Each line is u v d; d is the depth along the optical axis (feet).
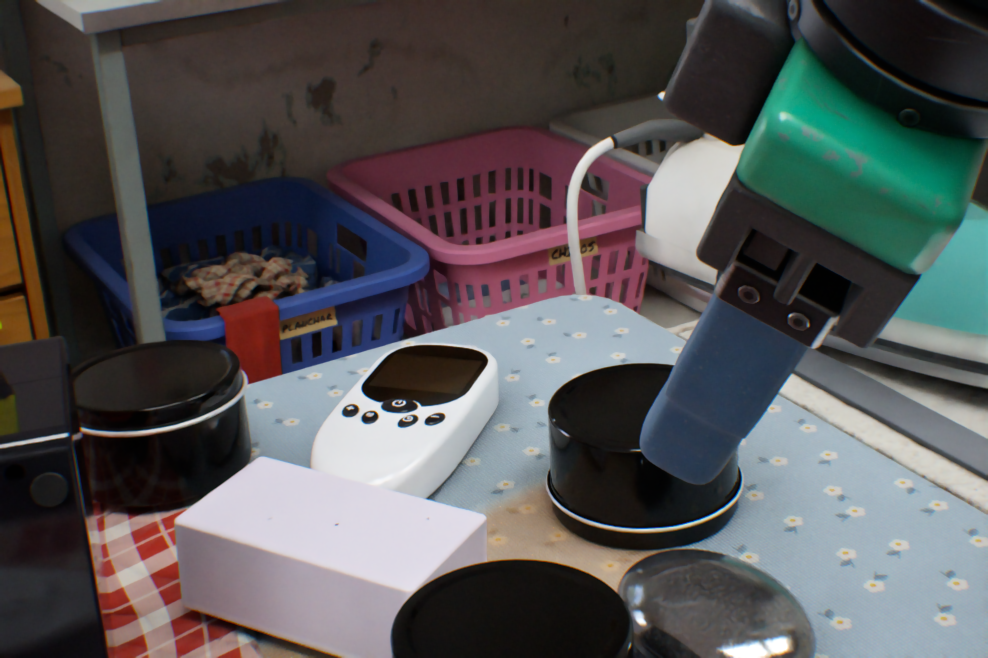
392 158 8.311
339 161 8.438
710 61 0.884
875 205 0.792
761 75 0.876
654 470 1.912
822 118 0.794
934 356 2.368
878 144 0.793
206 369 2.164
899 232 0.797
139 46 7.679
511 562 1.685
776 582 1.727
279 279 7.223
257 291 7.113
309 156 8.337
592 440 1.931
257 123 8.125
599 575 1.914
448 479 2.155
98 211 7.832
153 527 2.063
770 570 1.903
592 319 2.631
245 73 8.006
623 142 2.763
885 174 0.784
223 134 8.047
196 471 2.094
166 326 6.334
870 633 1.773
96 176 7.771
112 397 2.094
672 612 1.679
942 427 2.262
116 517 2.099
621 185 7.838
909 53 0.762
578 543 1.984
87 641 1.590
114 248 7.638
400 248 7.038
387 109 8.490
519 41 8.785
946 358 2.354
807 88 0.804
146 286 6.083
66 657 1.589
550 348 2.533
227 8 5.796
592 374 2.103
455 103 8.697
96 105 7.660
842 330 0.865
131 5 5.610
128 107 5.825
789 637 1.642
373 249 7.284
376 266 7.275
